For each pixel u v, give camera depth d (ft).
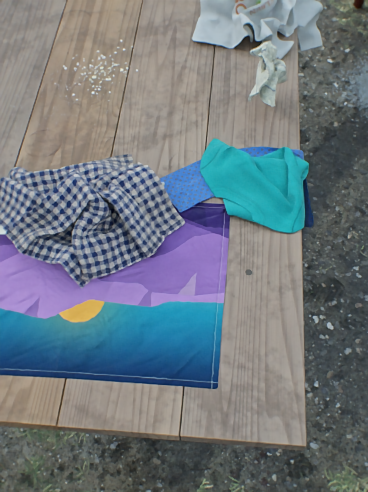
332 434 5.064
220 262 3.137
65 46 4.135
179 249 3.190
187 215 3.310
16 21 4.306
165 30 4.189
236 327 2.936
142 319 2.974
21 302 3.053
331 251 6.051
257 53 3.358
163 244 3.211
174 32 4.174
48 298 3.060
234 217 3.296
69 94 3.874
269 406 2.717
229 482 4.886
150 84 3.897
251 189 3.325
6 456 5.065
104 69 3.992
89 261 3.006
